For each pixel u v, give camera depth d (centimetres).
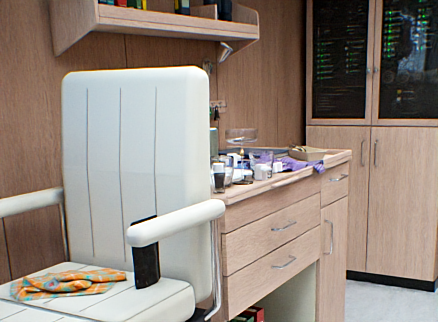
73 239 175.7
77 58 193.5
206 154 153.9
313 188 223.3
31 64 177.9
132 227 126.3
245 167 223.9
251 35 253.0
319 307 244.5
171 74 149.1
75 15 176.5
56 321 130.3
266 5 299.8
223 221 169.1
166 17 201.5
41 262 190.5
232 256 174.9
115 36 207.7
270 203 192.8
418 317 307.3
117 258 168.7
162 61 232.2
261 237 190.1
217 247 155.2
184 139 149.1
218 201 151.5
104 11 175.8
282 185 191.5
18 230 181.0
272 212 195.0
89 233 171.9
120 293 147.8
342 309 270.9
